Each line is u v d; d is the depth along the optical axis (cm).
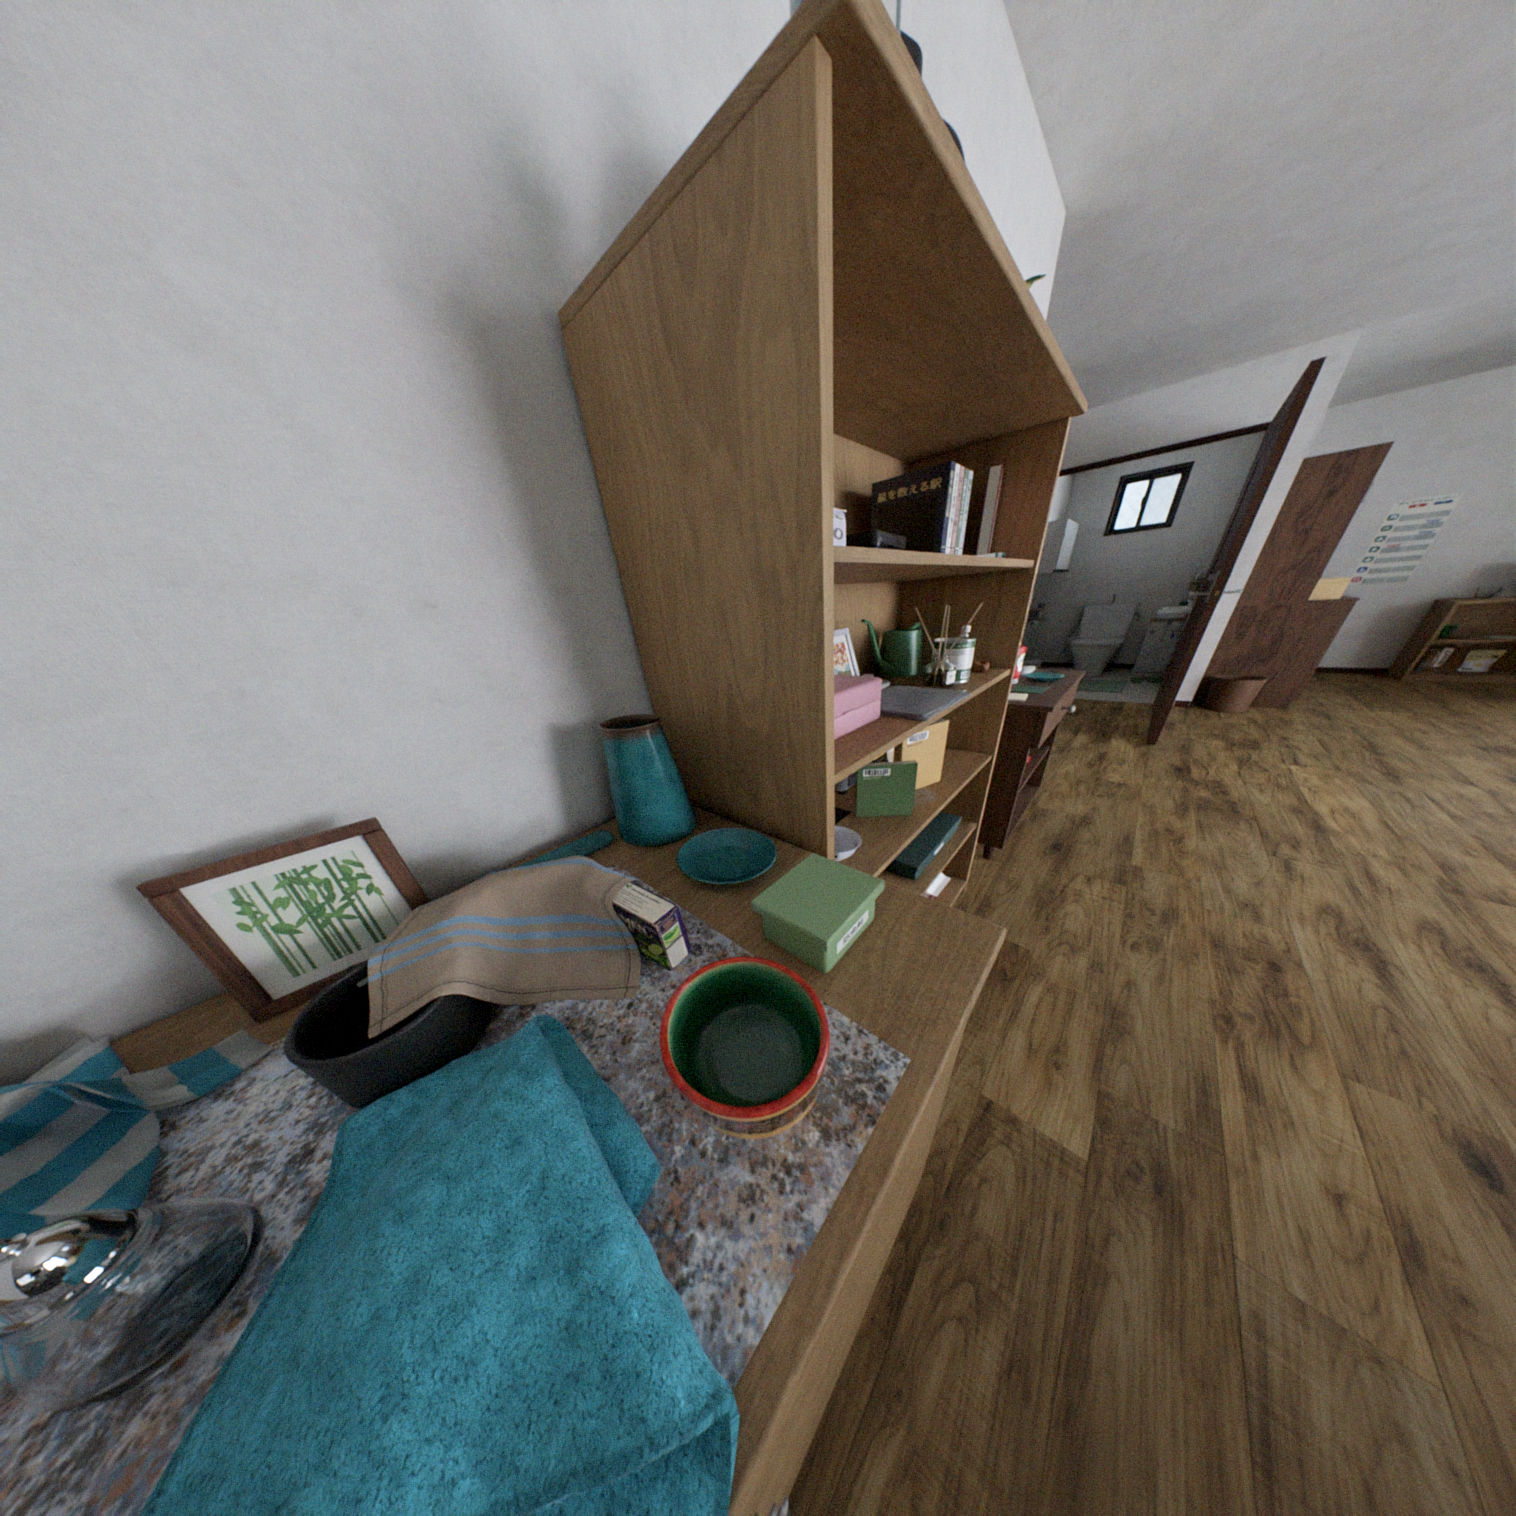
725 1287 17.0
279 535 30.6
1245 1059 77.8
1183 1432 44.7
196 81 23.9
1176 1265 55.4
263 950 31.2
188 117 24.1
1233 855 132.8
